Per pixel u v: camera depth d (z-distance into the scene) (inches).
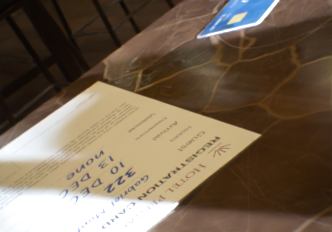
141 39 22.21
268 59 15.98
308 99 13.44
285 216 10.65
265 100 14.29
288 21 17.37
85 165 15.81
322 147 11.78
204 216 11.73
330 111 12.66
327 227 9.96
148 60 20.11
